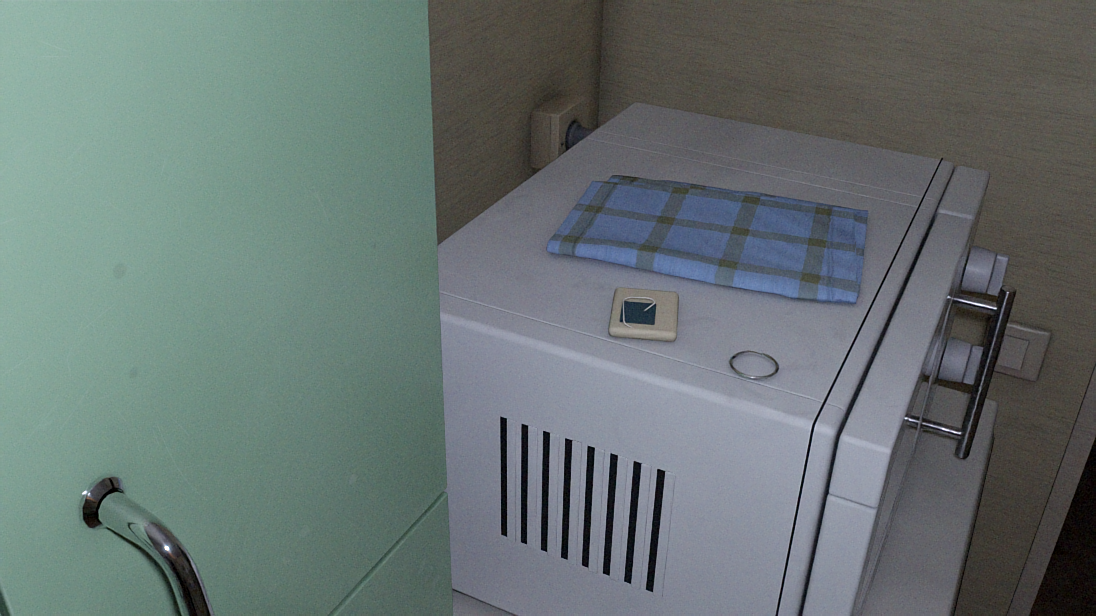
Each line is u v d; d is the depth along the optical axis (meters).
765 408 0.580
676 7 1.351
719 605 0.662
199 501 0.425
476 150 1.184
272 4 0.390
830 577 0.609
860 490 0.571
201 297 0.396
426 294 0.553
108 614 0.392
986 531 1.489
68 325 0.341
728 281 0.694
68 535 0.364
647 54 1.401
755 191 0.839
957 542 0.862
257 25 0.386
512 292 0.687
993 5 1.172
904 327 0.662
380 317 0.517
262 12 0.387
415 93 0.494
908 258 0.743
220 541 0.445
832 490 0.580
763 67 1.333
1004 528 1.473
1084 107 1.175
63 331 0.340
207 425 0.418
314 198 0.444
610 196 0.802
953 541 0.863
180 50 0.355
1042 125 1.205
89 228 0.339
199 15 0.359
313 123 0.431
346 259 0.478
